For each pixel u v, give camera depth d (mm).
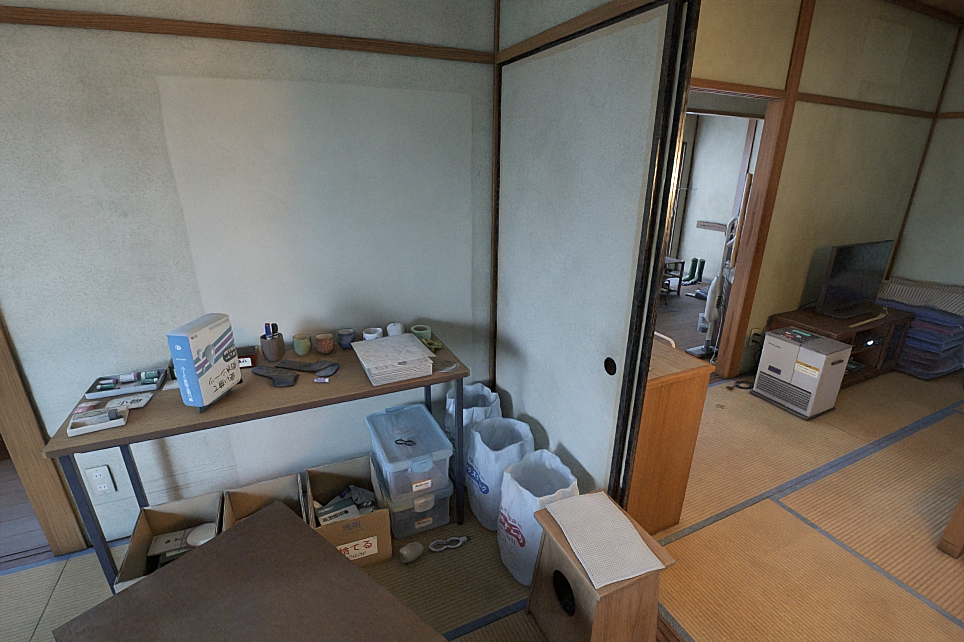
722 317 3787
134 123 1467
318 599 1148
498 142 1991
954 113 3348
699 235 7085
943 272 3559
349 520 1660
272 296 1825
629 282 1365
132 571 1499
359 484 2060
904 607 1585
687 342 4014
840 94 2897
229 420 1386
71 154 1423
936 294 3308
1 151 1348
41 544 1821
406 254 2007
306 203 1769
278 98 1617
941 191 3499
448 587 1678
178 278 1664
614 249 1406
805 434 2645
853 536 1905
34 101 1345
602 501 1474
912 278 3753
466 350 2301
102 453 1738
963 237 3417
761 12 2411
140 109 1462
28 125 1356
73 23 1317
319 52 1625
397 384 1601
